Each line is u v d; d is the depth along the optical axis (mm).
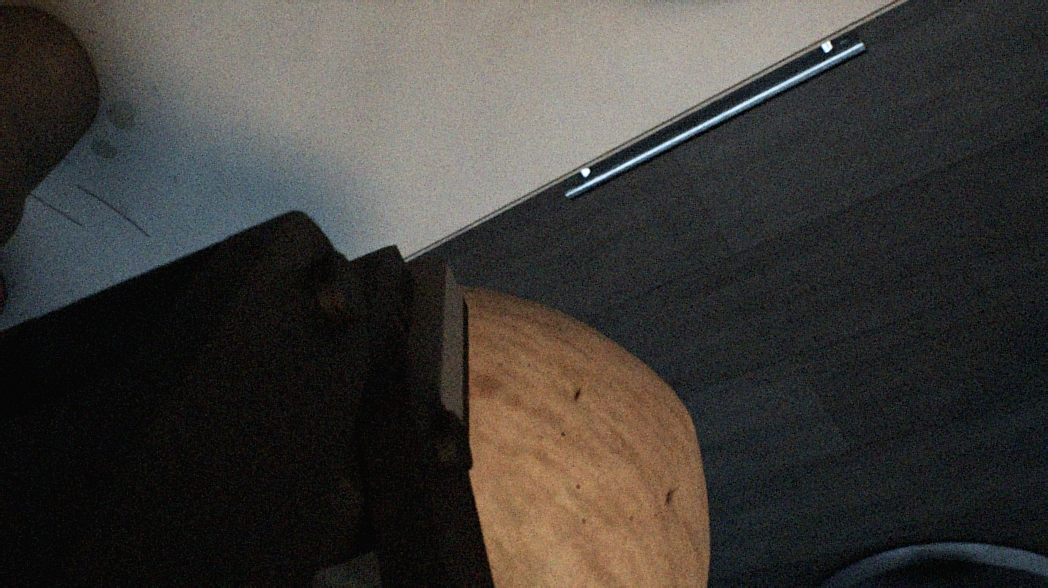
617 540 120
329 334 60
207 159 446
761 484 1526
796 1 327
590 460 121
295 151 428
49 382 60
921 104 1159
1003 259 1220
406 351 97
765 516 1556
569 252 1428
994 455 1363
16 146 373
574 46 361
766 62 340
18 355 62
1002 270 1227
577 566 117
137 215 479
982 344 1286
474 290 137
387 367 88
